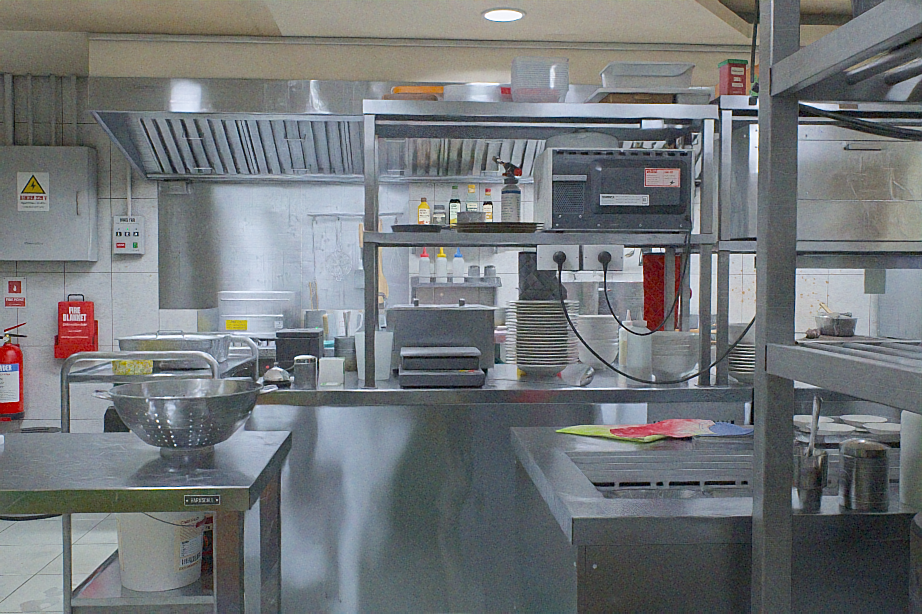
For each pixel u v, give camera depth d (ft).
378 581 8.702
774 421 3.846
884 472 4.225
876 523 4.166
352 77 13.122
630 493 5.535
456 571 8.747
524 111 8.712
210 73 12.991
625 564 4.110
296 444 8.604
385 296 15.418
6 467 5.098
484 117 9.180
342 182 16.050
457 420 8.694
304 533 8.639
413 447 8.676
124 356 8.523
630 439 5.956
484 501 8.740
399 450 8.669
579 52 13.321
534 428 6.455
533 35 12.920
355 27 12.530
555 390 8.731
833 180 8.955
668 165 8.930
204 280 15.948
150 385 5.890
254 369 10.798
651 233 9.564
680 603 4.131
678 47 13.353
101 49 12.882
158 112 13.014
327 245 16.064
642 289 15.227
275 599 6.168
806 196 8.943
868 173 8.975
